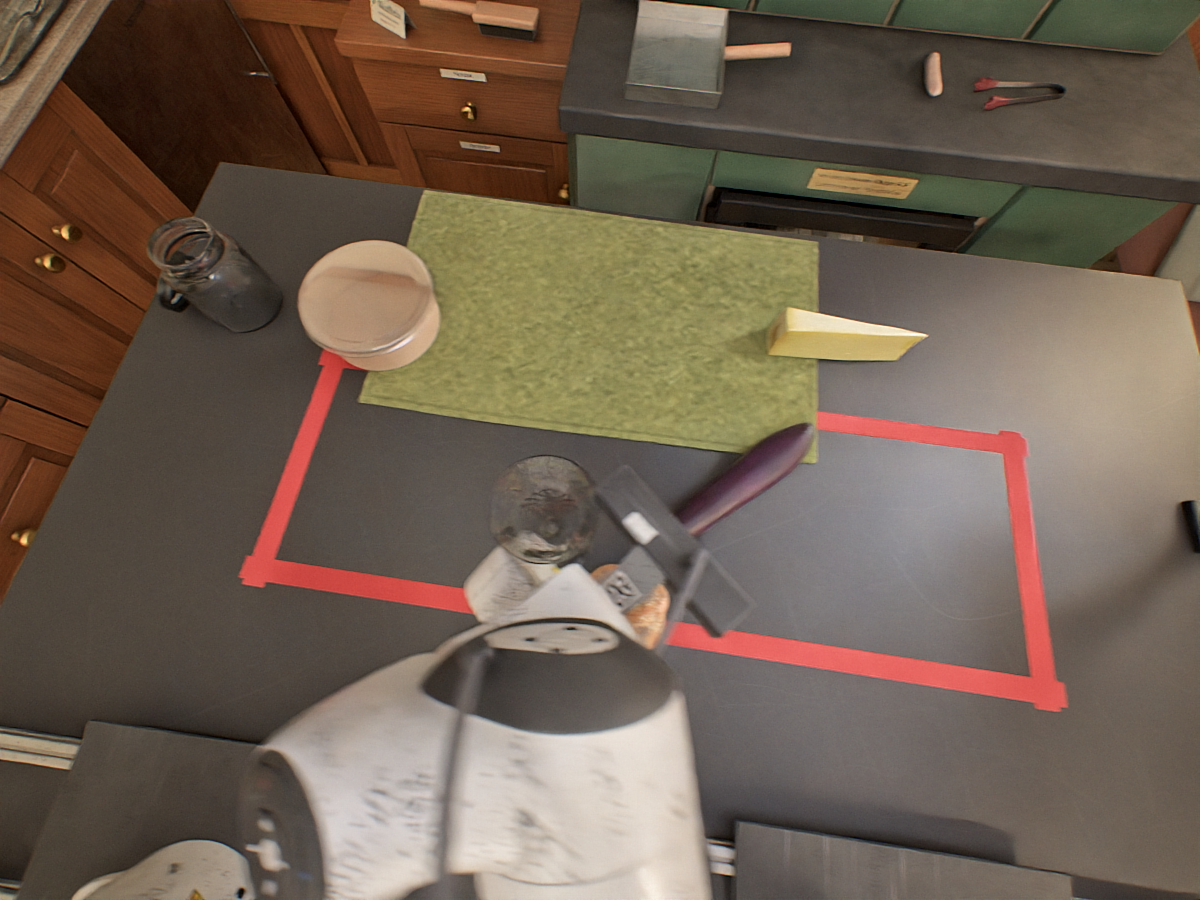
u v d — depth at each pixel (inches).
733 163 29.81
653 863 7.09
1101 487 23.12
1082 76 28.66
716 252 26.73
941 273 26.72
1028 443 23.75
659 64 28.40
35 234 35.22
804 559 21.88
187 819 17.68
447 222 27.07
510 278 26.00
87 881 17.09
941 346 25.32
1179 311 26.19
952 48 29.23
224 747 18.39
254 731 19.48
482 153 46.28
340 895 6.65
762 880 17.38
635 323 25.28
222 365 24.37
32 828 18.41
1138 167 26.57
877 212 31.36
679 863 7.41
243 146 54.38
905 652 20.75
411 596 21.13
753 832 17.81
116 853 17.35
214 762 18.24
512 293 25.73
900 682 20.39
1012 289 26.47
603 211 27.68
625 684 7.66
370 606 20.99
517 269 26.18
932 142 26.92
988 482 23.11
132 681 19.97
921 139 26.98
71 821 17.62
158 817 17.69
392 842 6.84
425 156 47.82
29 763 18.39
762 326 25.34
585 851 6.79
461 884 18.06
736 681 20.30
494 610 15.28
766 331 25.25
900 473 23.18
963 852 18.61
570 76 28.06
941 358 25.11
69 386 38.62
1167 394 24.67
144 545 21.63
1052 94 28.18
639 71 28.20
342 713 8.14
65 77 37.46
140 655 20.27
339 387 24.10
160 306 25.35
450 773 5.37
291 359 24.53
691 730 19.72
